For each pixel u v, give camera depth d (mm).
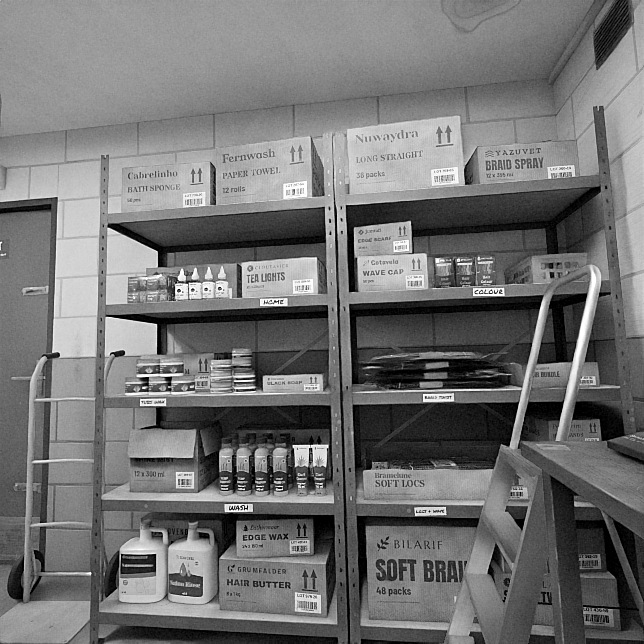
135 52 1796
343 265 1572
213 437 1778
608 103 1575
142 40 1731
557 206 1765
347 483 1496
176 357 1837
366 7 1600
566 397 974
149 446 1669
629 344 1505
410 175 1614
